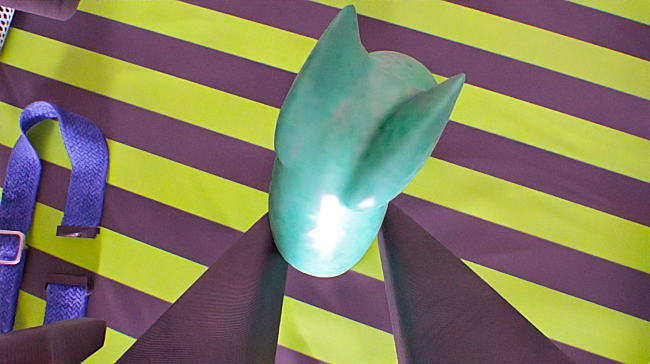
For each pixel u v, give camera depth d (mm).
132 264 192
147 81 210
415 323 69
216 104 206
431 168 194
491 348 61
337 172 63
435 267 81
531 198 189
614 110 195
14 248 188
